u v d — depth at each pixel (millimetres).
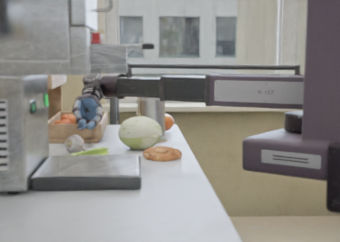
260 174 3363
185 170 1477
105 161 1420
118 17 3291
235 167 3351
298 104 1674
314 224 3083
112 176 1375
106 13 3268
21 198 1201
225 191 3365
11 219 1053
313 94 1478
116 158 1463
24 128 1206
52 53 1188
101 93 1953
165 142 1929
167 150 1621
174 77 1839
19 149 1208
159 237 948
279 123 3332
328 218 3195
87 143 1908
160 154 1616
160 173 1441
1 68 1187
